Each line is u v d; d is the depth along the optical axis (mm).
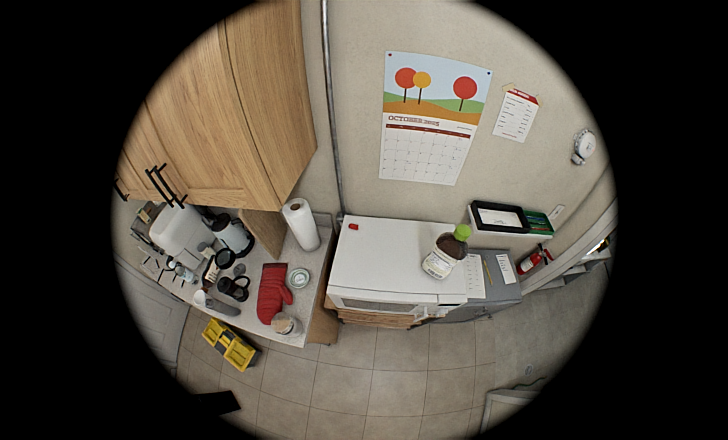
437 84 400
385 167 658
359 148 608
